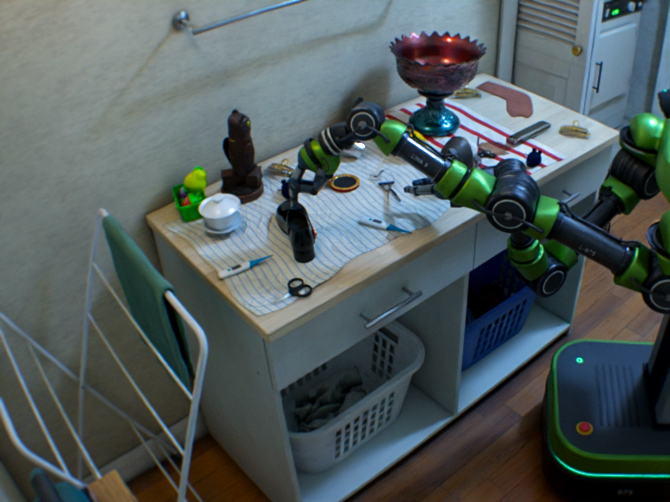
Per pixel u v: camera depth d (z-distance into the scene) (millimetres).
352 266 1544
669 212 1419
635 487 1947
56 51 1287
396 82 2124
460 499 2042
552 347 2571
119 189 1577
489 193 1450
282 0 1676
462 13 2188
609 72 3515
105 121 1464
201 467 2065
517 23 2397
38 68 1271
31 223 1420
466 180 1460
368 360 2308
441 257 1723
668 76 3574
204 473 2048
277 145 1898
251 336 1457
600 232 1484
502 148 1976
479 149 1966
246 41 1659
